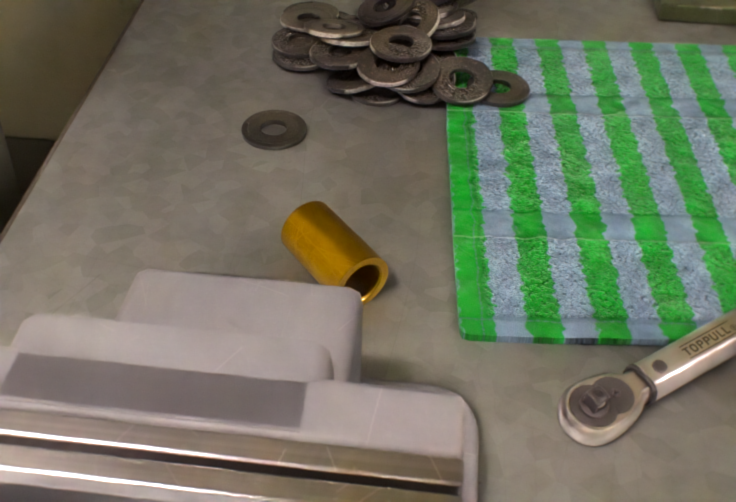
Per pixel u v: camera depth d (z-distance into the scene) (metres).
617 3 0.622
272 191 0.472
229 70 0.558
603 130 0.506
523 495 0.341
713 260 0.428
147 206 0.463
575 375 0.383
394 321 0.406
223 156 0.494
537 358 0.390
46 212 0.459
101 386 0.218
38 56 0.987
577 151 0.491
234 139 0.506
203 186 0.475
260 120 0.513
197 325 0.304
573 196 0.463
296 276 0.426
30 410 0.214
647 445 0.358
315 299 0.315
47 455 0.204
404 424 0.210
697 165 0.483
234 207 0.463
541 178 0.474
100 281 0.423
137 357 0.225
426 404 0.215
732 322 0.381
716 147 0.494
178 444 0.206
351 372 0.295
